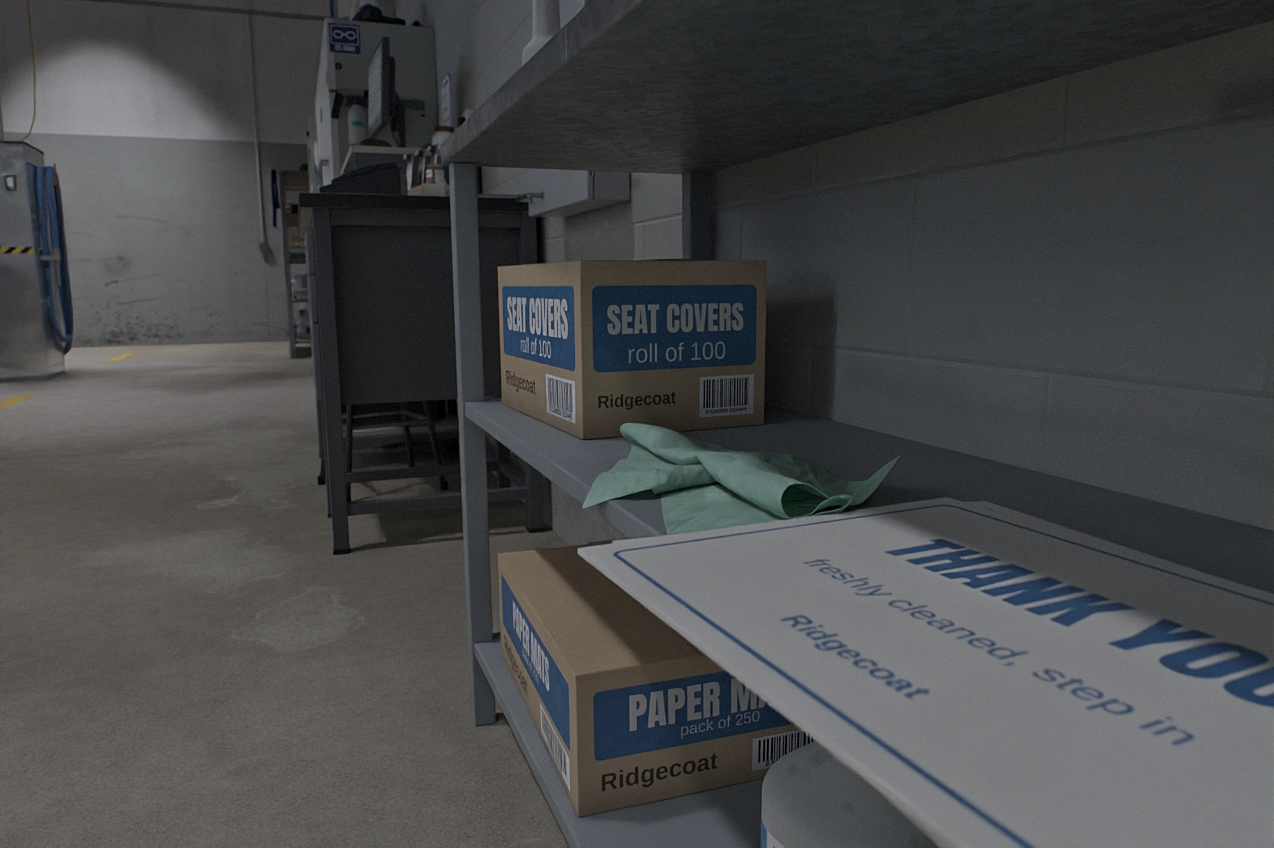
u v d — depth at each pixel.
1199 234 0.667
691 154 1.213
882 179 1.024
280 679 1.567
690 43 0.650
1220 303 0.655
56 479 3.222
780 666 0.376
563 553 1.303
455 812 1.168
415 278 2.310
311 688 1.532
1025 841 0.256
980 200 0.878
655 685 0.929
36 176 6.699
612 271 0.977
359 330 2.277
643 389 1.012
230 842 1.105
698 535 0.572
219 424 4.491
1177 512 0.663
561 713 0.962
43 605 1.937
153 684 1.548
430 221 2.269
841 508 0.621
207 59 10.555
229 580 2.099
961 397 0.922
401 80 3.844
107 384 6.410
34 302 6.628
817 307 1.167
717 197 1.418
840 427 1.065
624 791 0.935
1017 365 0.848
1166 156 0.688
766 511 0.673
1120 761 0.298
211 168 10.736
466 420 1.322
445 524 2.581
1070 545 0.543
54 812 1.167
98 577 2.125
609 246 1.913
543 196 2.031
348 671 1.599
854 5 0.562
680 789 0.957
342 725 1.402
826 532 0.576
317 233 2.170
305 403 5.272
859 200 1.066
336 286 2.242
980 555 0.525
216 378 6.763
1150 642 0.396
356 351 2.281
